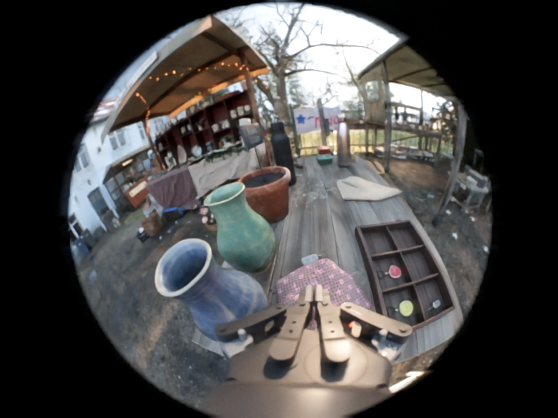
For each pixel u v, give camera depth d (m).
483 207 0.750
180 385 0.350
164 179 1.797
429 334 0.096
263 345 0.059
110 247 2.081
